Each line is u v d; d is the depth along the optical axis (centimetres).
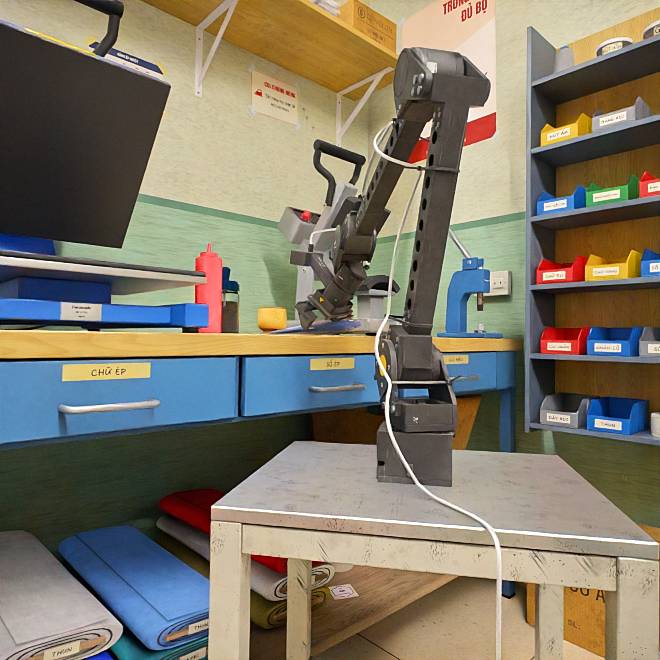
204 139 158.9
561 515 54.2
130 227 142.8
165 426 78.2
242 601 55.7
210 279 103.3
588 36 145.3
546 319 146.2
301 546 53.8
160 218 148.8
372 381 108.3
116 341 71.3
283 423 179.4
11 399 62.9
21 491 124.2
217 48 162.2
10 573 94.5
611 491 138.8
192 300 155.7
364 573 128.9
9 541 109.7
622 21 139.6
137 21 144.5
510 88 163.6
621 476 137.0
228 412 84.1
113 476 139.2
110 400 71.1
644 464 133.1
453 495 60.6
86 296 83.2
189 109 155.4
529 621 136.9
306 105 187.6
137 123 99.3
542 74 145.4
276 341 90.4
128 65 142.6
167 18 150.7
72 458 132.1
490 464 76.0
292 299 182.5
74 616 81.2
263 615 101.8
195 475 156.0
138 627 88.4
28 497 125.2
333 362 100.4
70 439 69.0
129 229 142.6
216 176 161.7
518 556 49.5
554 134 135.7
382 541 52.1
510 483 66.0
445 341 126.2
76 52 86.5
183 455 153.3
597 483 141.5
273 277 176.8
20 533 115.3
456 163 61.9
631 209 125.2
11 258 66.6
